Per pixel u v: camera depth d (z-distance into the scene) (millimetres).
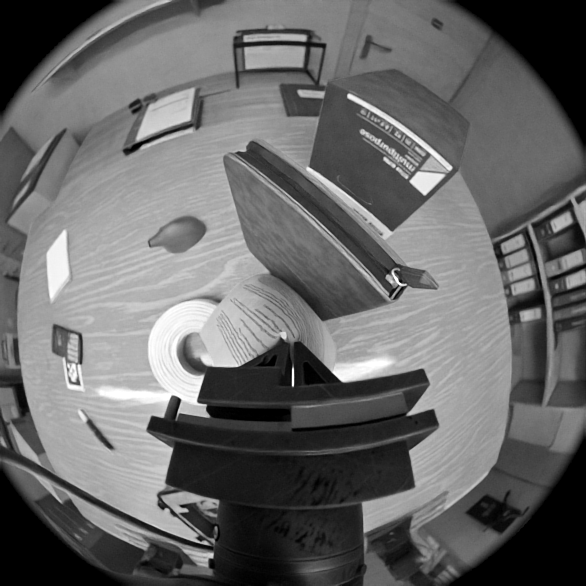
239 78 668
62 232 355
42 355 295
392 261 139
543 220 416
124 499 239
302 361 108
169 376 277
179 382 278
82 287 346
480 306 392
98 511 188
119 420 298
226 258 377
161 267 367
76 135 596
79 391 297
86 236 370
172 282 363
